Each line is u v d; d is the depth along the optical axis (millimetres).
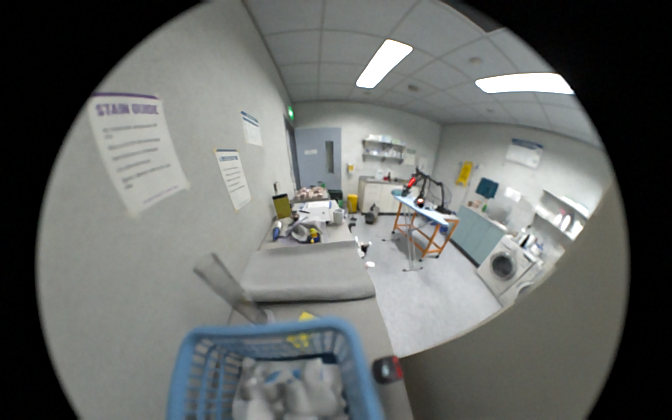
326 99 1504
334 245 656
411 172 2758
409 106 1411
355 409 158
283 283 516
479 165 1394
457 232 2052
